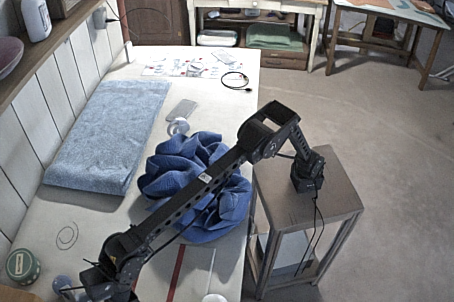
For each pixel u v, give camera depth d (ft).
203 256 3.072
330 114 8.781
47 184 3.678
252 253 5.596
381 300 5.286
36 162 3.583
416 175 7.269
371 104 9.117
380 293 5.384
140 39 9.880
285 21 11.241
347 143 8.028
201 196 2.334
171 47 5.741
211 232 3.163
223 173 2.366
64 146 4.034
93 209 3.445
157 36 9.750
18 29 2.865
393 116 8.765
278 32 10.012
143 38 9.845
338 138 8.150
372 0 8.408
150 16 9.245
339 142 8.053
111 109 4.480
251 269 5.456
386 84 9.868
